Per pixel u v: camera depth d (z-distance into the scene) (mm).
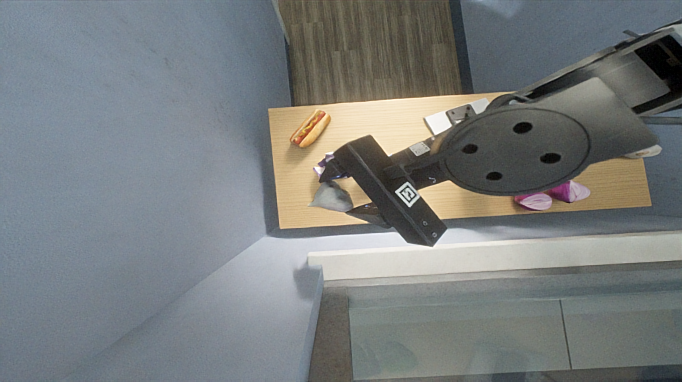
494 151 89
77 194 186
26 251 153
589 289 330
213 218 375
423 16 1331
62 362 165
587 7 648
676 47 117
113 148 221
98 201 202
